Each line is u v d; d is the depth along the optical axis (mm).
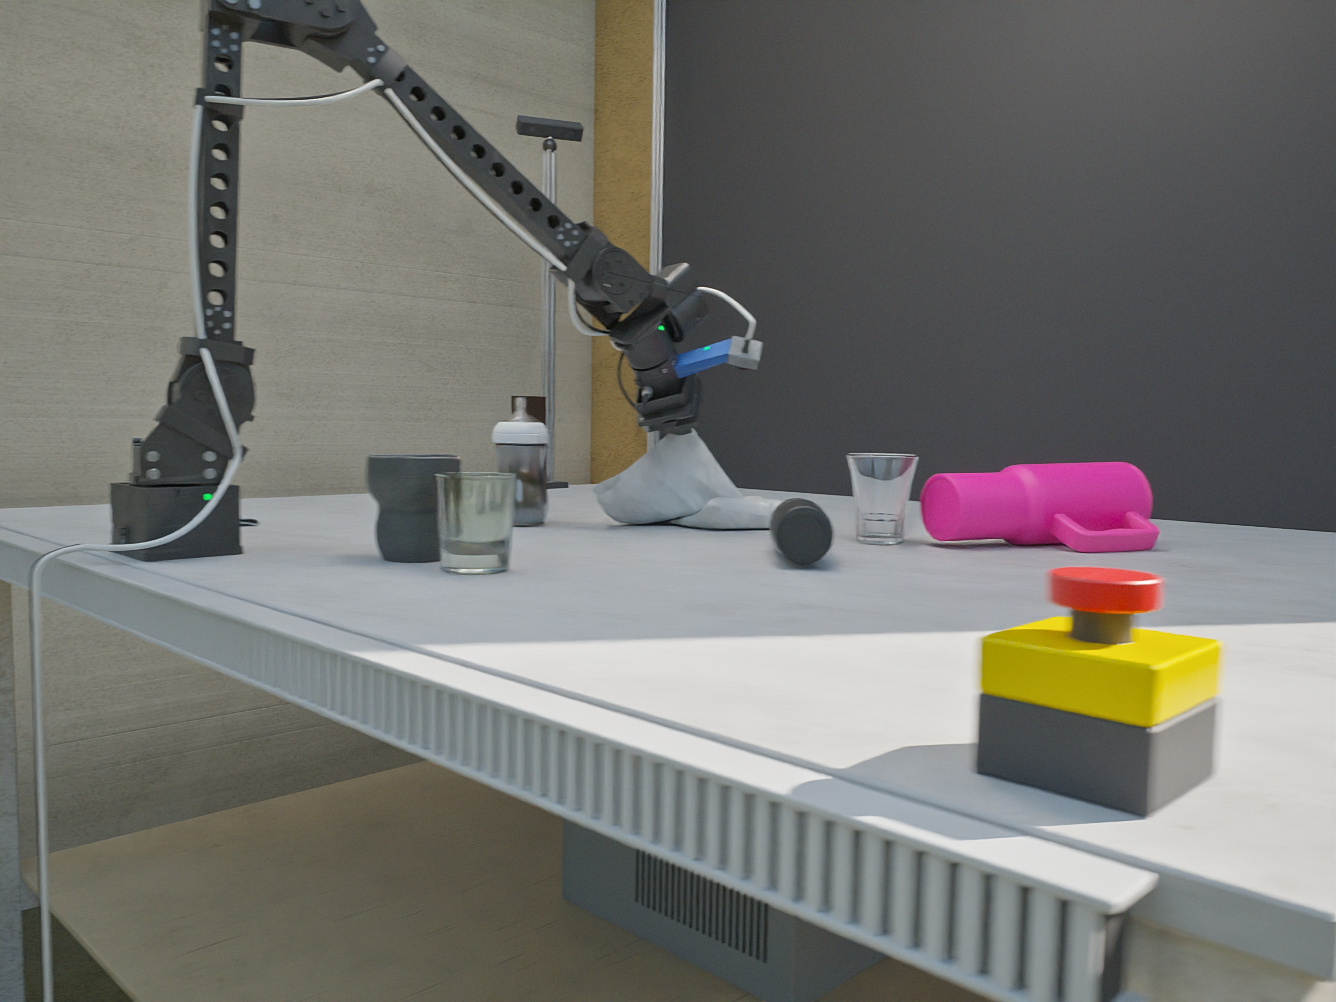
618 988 1190
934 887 358
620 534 1264
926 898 360
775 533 984
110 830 1988
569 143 2604
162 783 2047
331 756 2285
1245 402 1500
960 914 351
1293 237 1449
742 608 779
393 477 968
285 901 1389
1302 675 595
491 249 2471
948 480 1158
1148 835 358
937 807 390
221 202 1038
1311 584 946
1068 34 1652
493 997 1168
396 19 2268
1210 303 1526
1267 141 1466
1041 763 399
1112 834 359
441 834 1620
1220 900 323
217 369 988
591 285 1207
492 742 533
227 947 1267
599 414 2686
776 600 816
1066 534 1161
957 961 353
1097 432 1649
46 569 1043
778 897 405
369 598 796
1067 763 392
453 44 2366
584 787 483
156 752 2035
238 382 1008
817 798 397
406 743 588
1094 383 1649
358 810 1713
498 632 678
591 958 1255
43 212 1842
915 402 1871
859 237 1937
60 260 1865
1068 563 1064
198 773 2092
